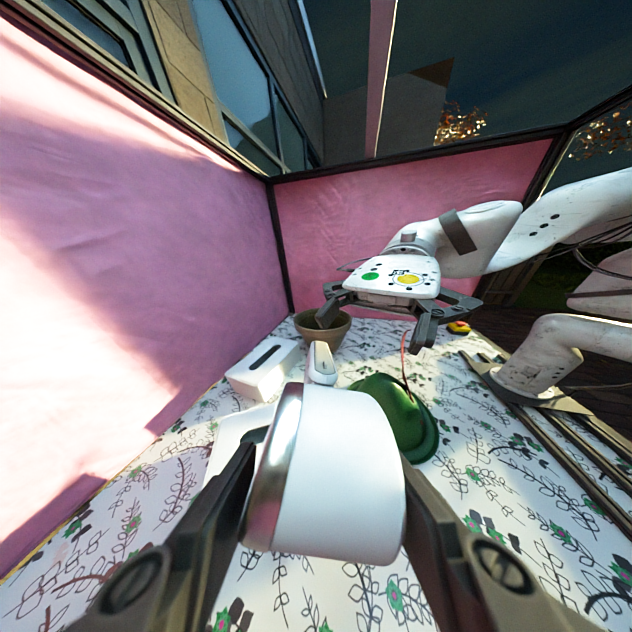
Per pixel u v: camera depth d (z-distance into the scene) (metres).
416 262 0.187
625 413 0.956
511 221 0.193
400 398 0.382
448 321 0.141
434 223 0.235
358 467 0.054
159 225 0.376
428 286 0.153
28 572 0.235
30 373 0.235
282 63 1.311
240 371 0.490
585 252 5.201
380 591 0.211
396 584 0.215
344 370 0.595
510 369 0.465
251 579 0.222
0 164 0.207
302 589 0.214
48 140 0.234
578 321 0.351
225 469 0.060
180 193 0.409
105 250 0.296
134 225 0.331
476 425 0.397
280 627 0.193
